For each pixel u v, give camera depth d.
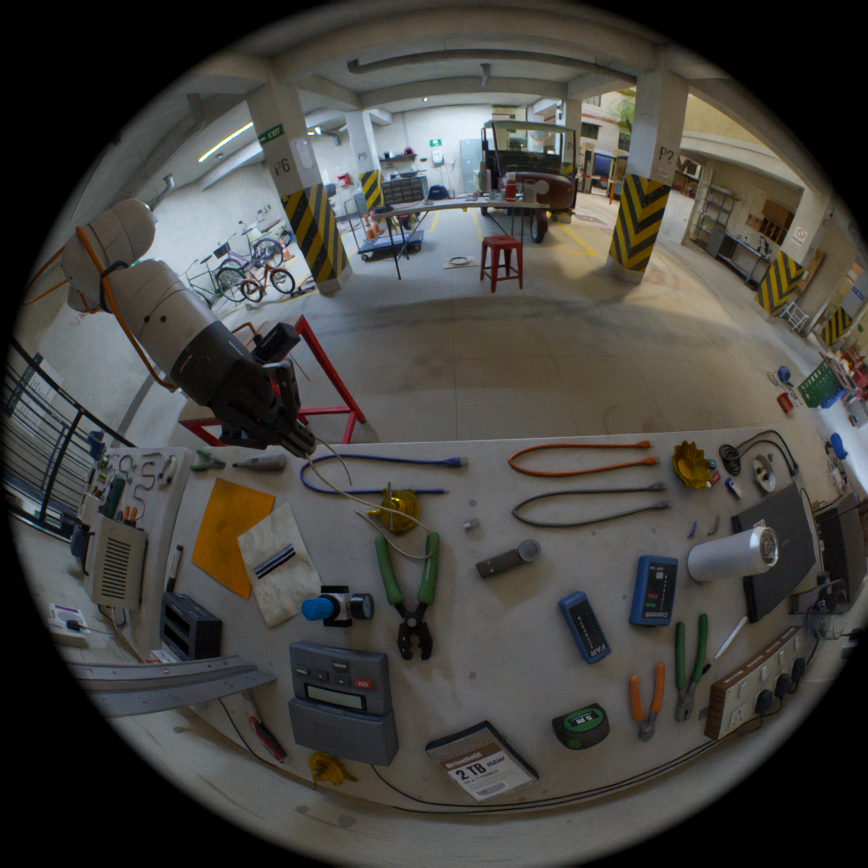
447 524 0.374
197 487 0.435
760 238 1.830
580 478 0.391
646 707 0.173
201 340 0.140
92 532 0.188
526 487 0.393
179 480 0.465
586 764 0.135
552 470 0.404
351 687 0.216
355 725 0.173
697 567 0.255
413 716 0.218
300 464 0.448
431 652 0.269
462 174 4.165
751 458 0.351
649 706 0.172
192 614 0.233
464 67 1.009
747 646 0.162
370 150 2.336
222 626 0.273
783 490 0.271
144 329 0.100
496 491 0.395
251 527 0.380
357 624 0.299
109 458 0.551
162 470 0.468
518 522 0.366
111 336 1.345
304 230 1.722
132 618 0.219
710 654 0.187
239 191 2.869
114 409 1.572
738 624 0.195
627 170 1.313
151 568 0.314
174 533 0.370
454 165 4.038
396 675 0.256
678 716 0.136
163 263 0.099
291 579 0.331
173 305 0.113
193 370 0.140
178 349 0.126
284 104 0.614
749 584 0.216
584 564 0.321
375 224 3.375
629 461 0.395
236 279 3.798
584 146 4.933
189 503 0.413
